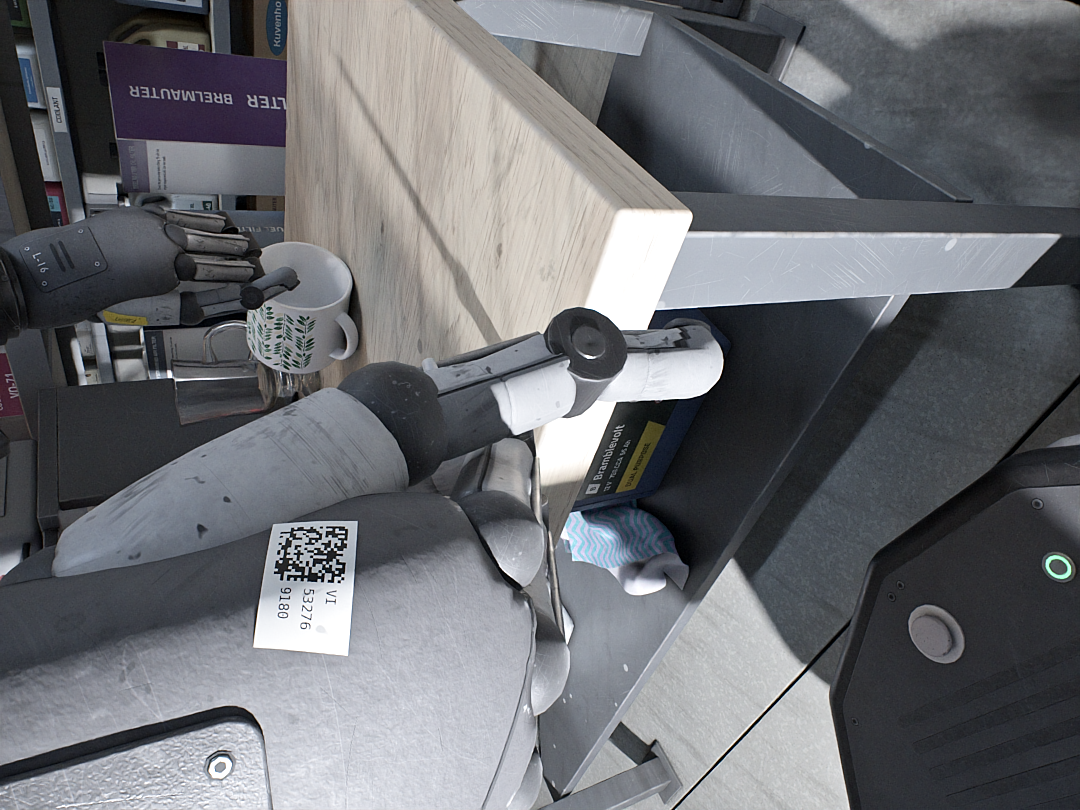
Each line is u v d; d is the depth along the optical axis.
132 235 0.442
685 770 1.341
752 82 0.716
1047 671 0.510
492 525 0.106
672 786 1.375
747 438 0.784
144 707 0.079
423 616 0.094
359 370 0.122
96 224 0.440
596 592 1.108
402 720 0.093
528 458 0.155
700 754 1.295
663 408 0.808
